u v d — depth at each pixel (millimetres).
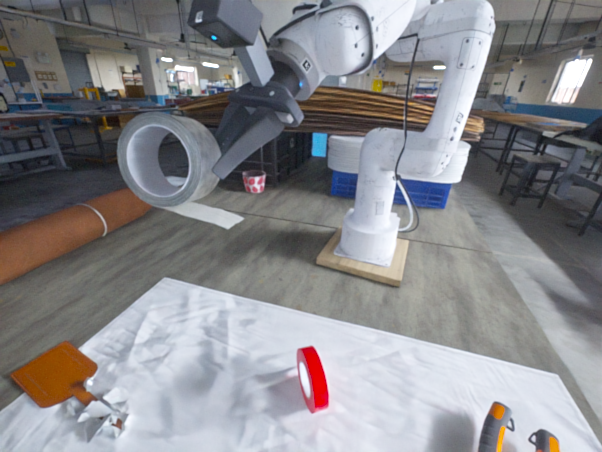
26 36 6788
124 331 445
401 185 544
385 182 553
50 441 306
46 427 318
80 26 3926
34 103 6176
